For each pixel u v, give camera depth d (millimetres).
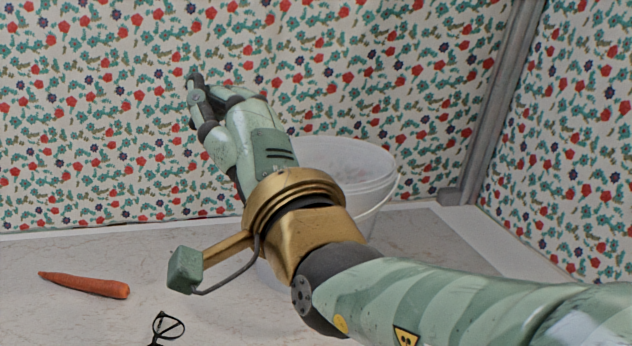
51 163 1053
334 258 313
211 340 823
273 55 950
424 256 948
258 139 390
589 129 814
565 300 189
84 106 994
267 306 876
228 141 401
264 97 413
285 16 917
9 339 865
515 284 213
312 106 1001
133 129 1023
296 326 832
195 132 1021
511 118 967
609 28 770
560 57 855
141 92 983
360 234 346
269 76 969
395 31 931
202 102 423
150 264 1000
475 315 213
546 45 881
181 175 1067
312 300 315
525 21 887
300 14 914
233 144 399
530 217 935
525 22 888
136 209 1115
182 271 343
